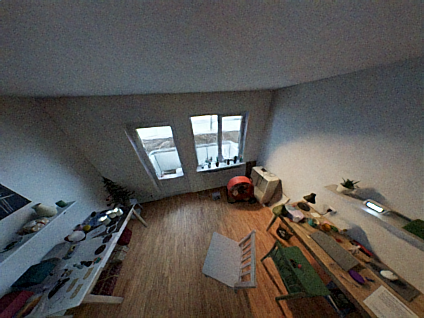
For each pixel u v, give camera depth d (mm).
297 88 1464
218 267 1197
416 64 704
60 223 1296
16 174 1041
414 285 844
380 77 839
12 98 1095
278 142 1943
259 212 2245
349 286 856
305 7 278
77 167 1584
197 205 2501
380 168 910
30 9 239
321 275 1383
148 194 2509
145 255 1685
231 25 323
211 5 256
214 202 2551
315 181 1435
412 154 766
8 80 648
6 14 247
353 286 855
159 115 1654
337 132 1139
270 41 418
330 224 1284
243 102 1849
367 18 330
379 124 879
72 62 483
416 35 442
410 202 803
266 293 1277
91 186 1741
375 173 939
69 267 1070
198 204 2525
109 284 1350
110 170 1960
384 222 831
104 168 1913
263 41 416
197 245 1767
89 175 1739
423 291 811
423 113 708
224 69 695
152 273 1492
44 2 226
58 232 1265
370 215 895
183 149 2076
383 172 898
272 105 1937
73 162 1543
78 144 1613
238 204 2459
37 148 1211
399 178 831
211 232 1939
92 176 1785
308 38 415
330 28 365
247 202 2496
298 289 1028
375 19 337
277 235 1833
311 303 1195
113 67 561
